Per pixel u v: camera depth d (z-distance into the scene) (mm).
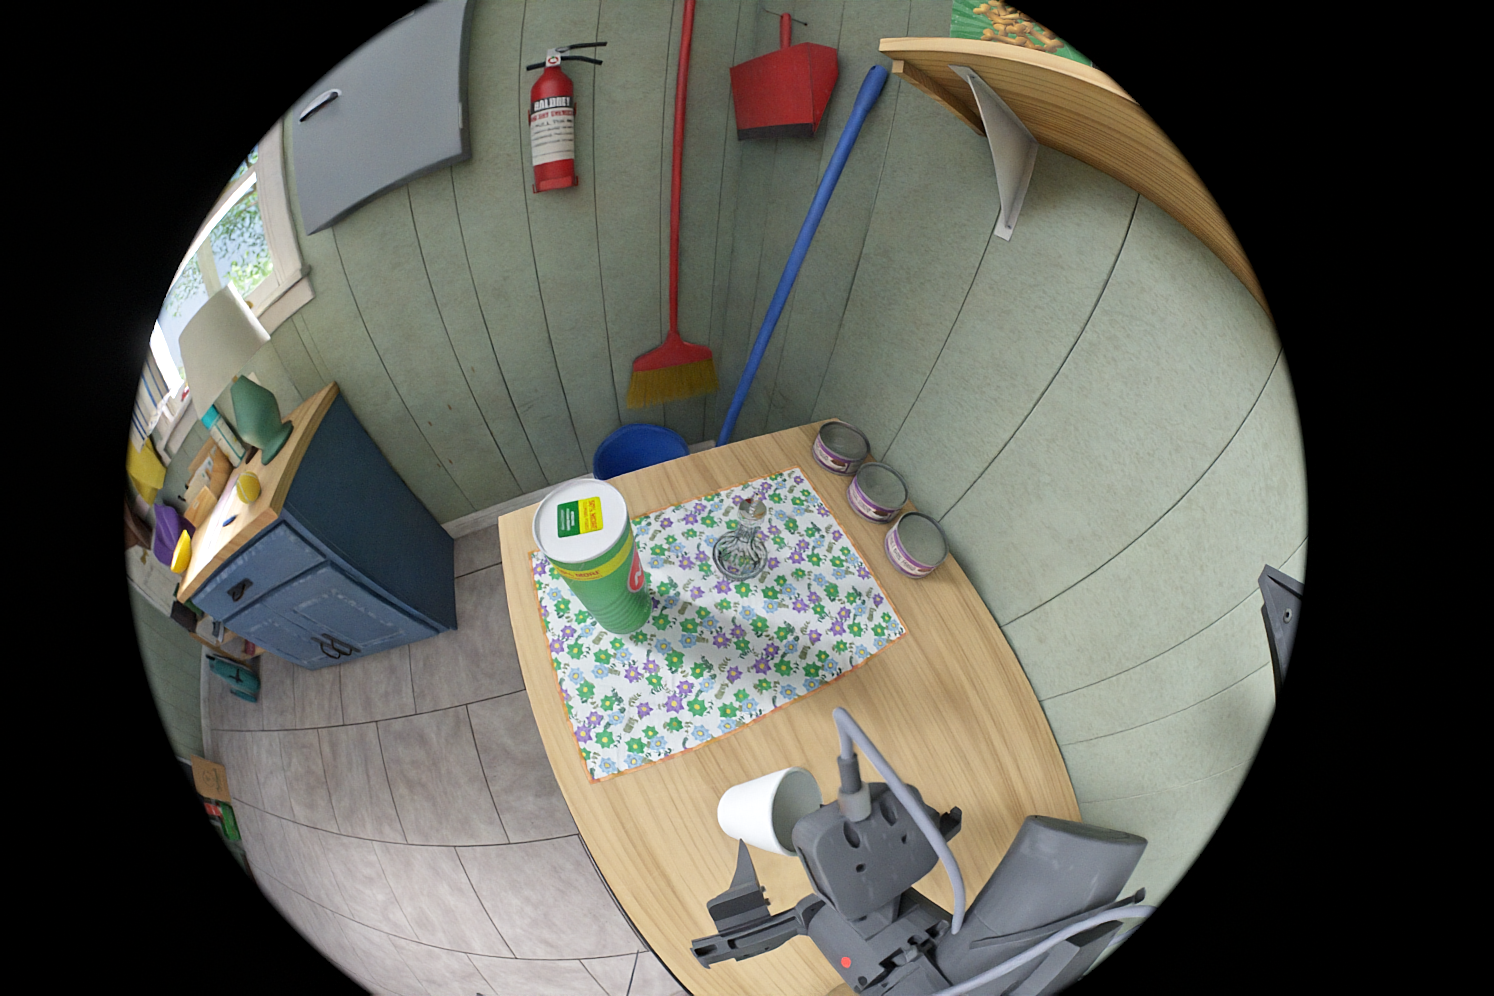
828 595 384
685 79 276
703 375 1001
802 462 506
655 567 390
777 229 545
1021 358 262
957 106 94
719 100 354
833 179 304
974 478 388
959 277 288
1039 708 286
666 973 315
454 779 611
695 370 973
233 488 222
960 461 404
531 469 1045
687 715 299
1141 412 138
